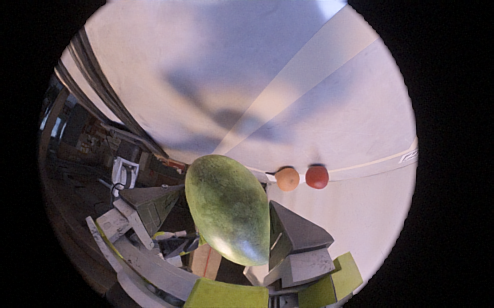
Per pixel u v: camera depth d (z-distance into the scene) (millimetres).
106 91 70
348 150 103
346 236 155
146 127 204
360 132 61
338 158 139
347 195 241
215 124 146
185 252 123
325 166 196
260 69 58
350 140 83
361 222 121
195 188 79
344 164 153
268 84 69
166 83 82
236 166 90
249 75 66
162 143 312
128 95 97
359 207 161
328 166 191
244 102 95
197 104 111
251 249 65
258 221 72
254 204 75
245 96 88
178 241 105
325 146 121
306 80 52
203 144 238
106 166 3797
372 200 111
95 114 122
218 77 73
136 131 188
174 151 388
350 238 131
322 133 99
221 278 1021
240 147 209
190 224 3673
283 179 246
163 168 5457
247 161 297
